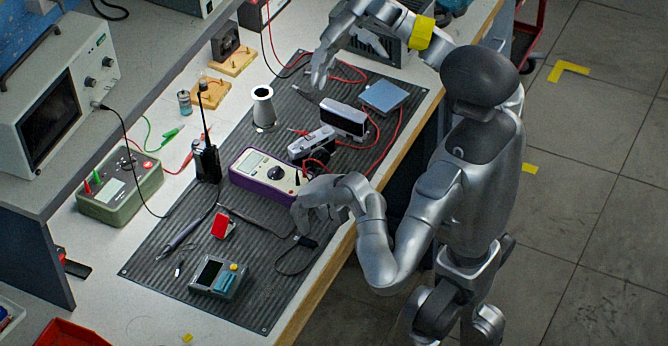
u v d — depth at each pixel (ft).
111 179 7.864
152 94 7.260
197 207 7.901
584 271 10.747
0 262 7.297
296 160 7.972
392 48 8.670
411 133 8.349
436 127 9.331
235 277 7.344
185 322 7.230
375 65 8.882
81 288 7.451
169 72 7.368
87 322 7.258
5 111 6.373
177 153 8.287
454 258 7.655
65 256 7.539
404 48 8.668
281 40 9.135
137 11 7.793
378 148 8.237
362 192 6.740
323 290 10.010
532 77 12.665
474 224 7.017
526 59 12.096
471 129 6.758
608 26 13.230
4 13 7.204
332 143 8.109
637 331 10.248
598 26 13.236
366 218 6.670
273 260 7.546
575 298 10.530
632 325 10.296
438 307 7.680
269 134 8.376
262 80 8.808
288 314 7.244
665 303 10.453
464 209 6.917
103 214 7.730
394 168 8.197
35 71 6.602
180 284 7.434
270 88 8.246
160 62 7.412
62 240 7.745
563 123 12.138
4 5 7.178
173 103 8.662
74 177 6.739
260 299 7.323
